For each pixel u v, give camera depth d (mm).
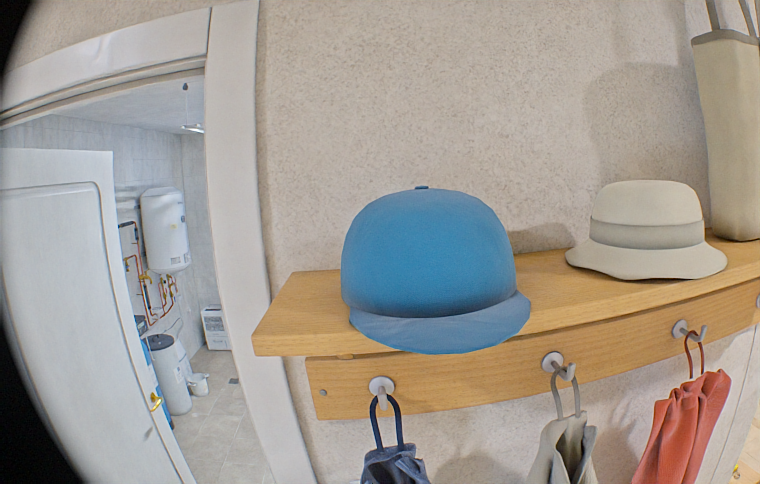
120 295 1274
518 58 550
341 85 507
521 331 340
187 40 445
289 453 513
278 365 503
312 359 511
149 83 477
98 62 412
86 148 2208
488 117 548
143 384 1294
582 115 574
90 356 963
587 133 578
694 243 402
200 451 2228
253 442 2486
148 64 437
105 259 1207
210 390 3168
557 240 581
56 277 855
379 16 509
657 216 405
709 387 551
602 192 473
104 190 1227
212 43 453
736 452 750
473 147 547
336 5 496
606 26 573
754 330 700
